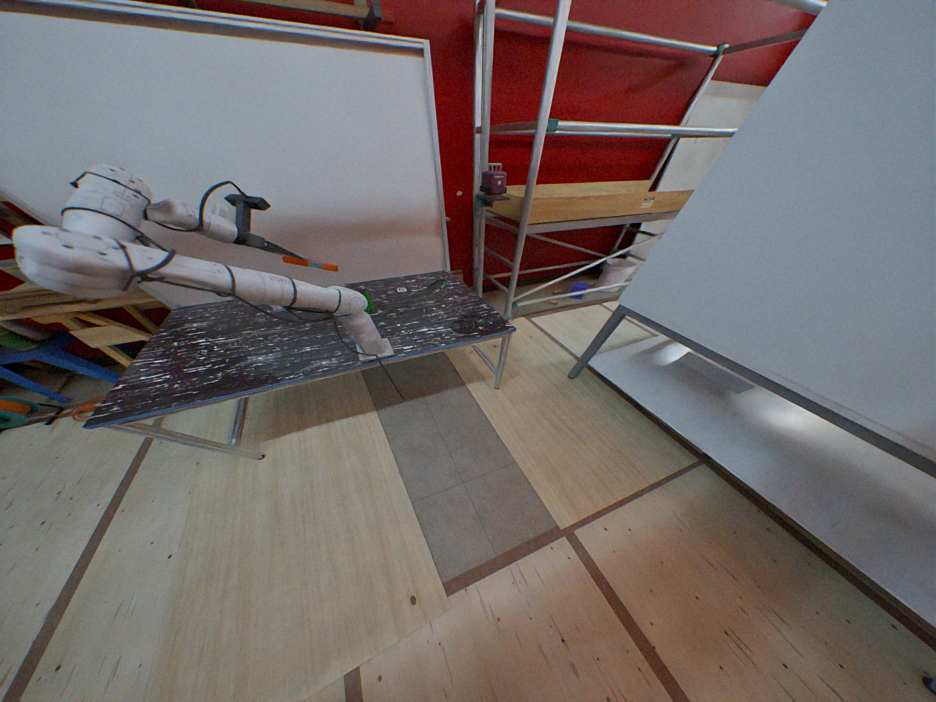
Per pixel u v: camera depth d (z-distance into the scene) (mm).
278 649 787
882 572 788
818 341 629
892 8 405
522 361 1839
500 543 1004
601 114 1668
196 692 724
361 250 1278
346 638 806
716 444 1121
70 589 888
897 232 481
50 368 1636
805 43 481
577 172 1944
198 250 1037
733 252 698
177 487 1153
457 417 1463
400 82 853
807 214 562
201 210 539
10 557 955
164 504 1098
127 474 1194
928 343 501
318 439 1342
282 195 988
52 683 735
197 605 860
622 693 732
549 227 1521
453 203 1810
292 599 873
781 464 1053
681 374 1461
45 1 556
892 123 443
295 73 762
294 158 914
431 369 1770
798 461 1064
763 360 741
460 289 1364
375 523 1049
